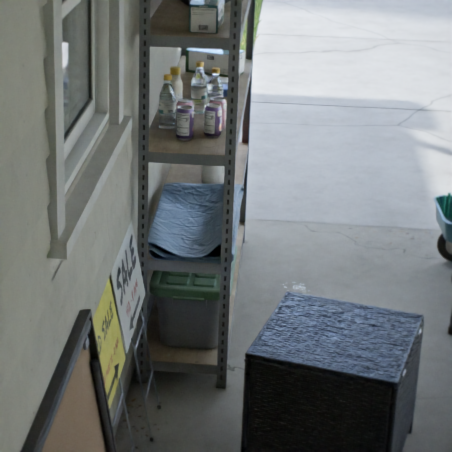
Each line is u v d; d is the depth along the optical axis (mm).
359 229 5872
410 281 5273
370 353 3610
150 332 4523
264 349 3621
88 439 2996
